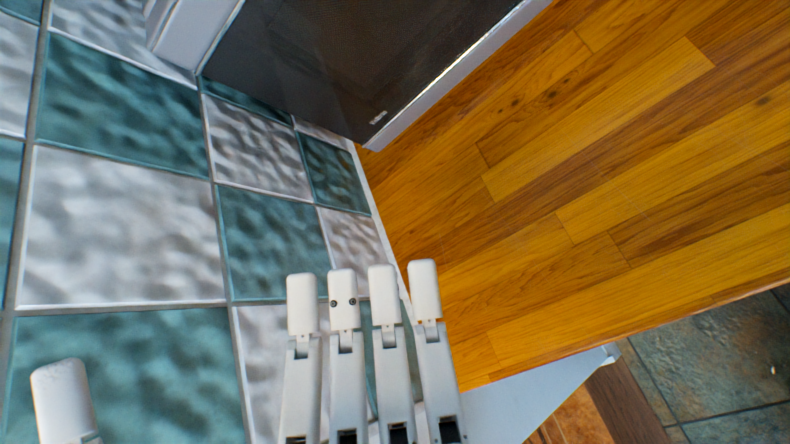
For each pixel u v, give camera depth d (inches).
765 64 9.29
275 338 9.92
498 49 14.20
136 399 7.03
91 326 7.11
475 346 13.13
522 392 19.44
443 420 5.93
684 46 10.42
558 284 11.66
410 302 15.17
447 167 14.94
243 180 12.08
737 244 9.16
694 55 10.24
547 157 12.43
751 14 9.59
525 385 20.13
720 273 9.28
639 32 11.19
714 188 9.58
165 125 10.89
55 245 7.35
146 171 9.66
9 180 7.34
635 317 10.27
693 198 9.83
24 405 5.93
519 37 13.70
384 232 16.58
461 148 14.64
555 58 12.73
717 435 34.28
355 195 16.77
